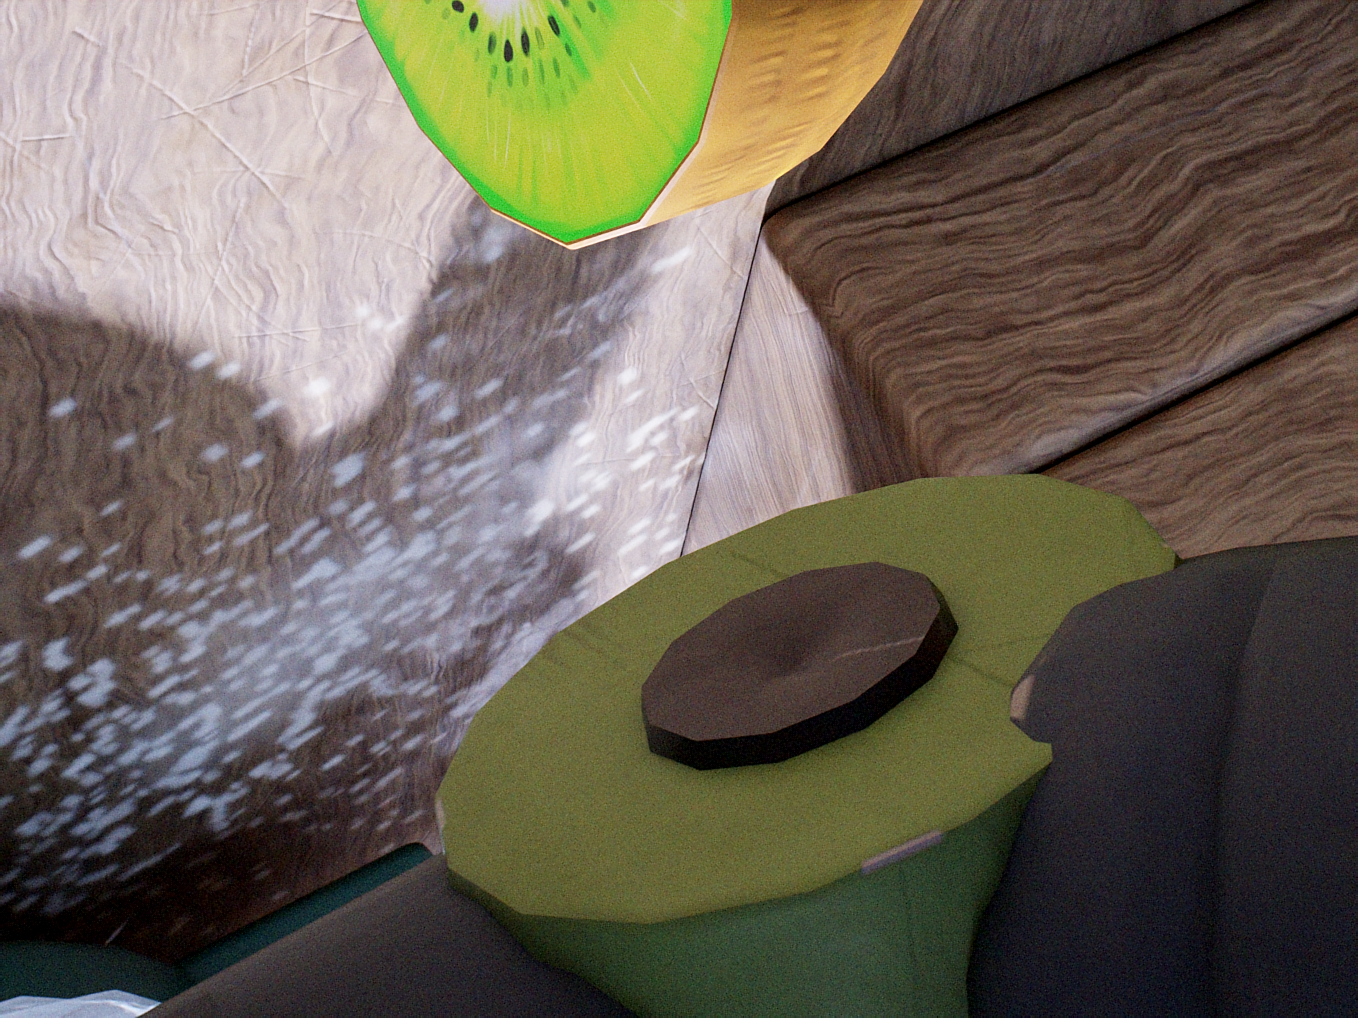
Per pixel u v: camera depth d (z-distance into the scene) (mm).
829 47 211
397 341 327
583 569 404
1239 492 335
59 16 252
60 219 274
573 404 364
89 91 262
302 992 51
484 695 419
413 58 238
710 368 378
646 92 212
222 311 302
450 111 235
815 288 346
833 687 52
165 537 332
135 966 350
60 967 336
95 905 399
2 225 270
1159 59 373
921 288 346
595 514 393
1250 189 362
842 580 56
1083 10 359
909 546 57
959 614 54
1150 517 331
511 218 231
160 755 374
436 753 426
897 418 337
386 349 327
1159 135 366
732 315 369
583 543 398
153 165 276
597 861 50
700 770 52
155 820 389
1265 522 333
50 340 289
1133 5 366
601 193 220
